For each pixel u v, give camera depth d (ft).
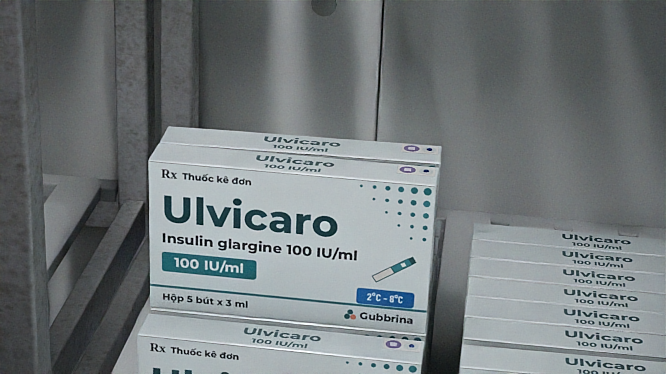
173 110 4.165
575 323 3.046
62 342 3.564
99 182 4.344
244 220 2.931
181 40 4.079
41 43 4.375
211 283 2.997
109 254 3.981
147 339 2.943
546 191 4.369
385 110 4.328
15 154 2.684
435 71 4.262
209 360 2.943
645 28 4.137
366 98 4.321
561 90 4.239
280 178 2.885
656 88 4.202
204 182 2.909
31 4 2.631
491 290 3.159
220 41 4.305
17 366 2.866
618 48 4.169
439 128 4.330
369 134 4.364
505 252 3.321
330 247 2.931
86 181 4.347
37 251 2.797
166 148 2.958
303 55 4.291
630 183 4.327
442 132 4.334
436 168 2.920
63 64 4.393
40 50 4.384
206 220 2.942
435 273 3.351
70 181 4.339
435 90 4.285
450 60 4.243
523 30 4.182
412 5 4.192
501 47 4.210
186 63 4.104
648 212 4.356
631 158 4.295
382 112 4.332
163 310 3.032
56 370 3.505
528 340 2.977
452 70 4.255
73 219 4.117
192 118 4.174
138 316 3.656
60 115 4.461
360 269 2.942
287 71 4.317
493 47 4.213
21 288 2.795
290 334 2.962
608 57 4.183
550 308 3.098
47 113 4.463
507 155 4.338
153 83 4.216
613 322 3.055
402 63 4.264
